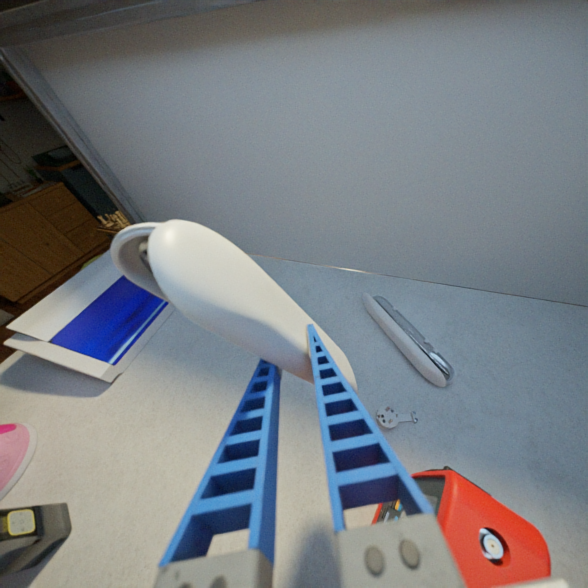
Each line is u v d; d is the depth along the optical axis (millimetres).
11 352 1694
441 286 602
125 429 436
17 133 2056
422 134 381
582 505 317
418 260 575
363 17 306
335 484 66
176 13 335
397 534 55
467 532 140
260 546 59
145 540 333
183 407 454
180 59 409
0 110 1946
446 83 328
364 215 528
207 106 455
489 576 128
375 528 56
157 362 526
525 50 285
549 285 515
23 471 401
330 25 321
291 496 351
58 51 465
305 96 392
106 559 323
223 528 72
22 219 1919
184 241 83
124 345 514
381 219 522
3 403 492
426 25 295
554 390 416
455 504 149
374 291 611
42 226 2034
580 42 269
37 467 406
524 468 348
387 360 481
